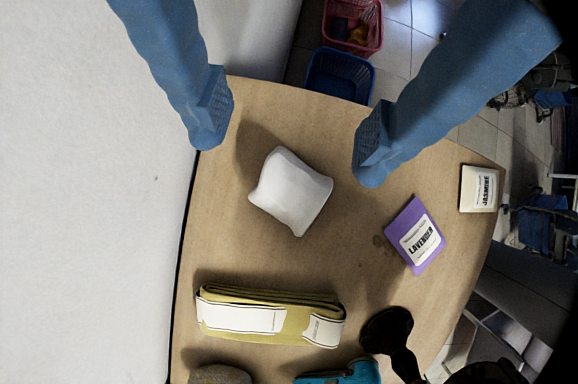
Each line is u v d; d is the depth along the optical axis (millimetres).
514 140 904
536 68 351
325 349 297
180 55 63
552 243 518
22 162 76
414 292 273
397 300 277
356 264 282
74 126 108
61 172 106
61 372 99
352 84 1052
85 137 121
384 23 992
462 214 255
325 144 276
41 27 59
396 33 988
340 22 984
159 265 277
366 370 250
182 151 274
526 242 746
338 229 282
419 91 60
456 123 53
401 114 73
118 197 172
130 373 215
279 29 649
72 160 114
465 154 248
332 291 289
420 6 935
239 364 318
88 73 105
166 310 324
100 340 158
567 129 721
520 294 213
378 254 277
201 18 209
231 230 300
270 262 296
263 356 311
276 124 282
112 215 168
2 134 59
